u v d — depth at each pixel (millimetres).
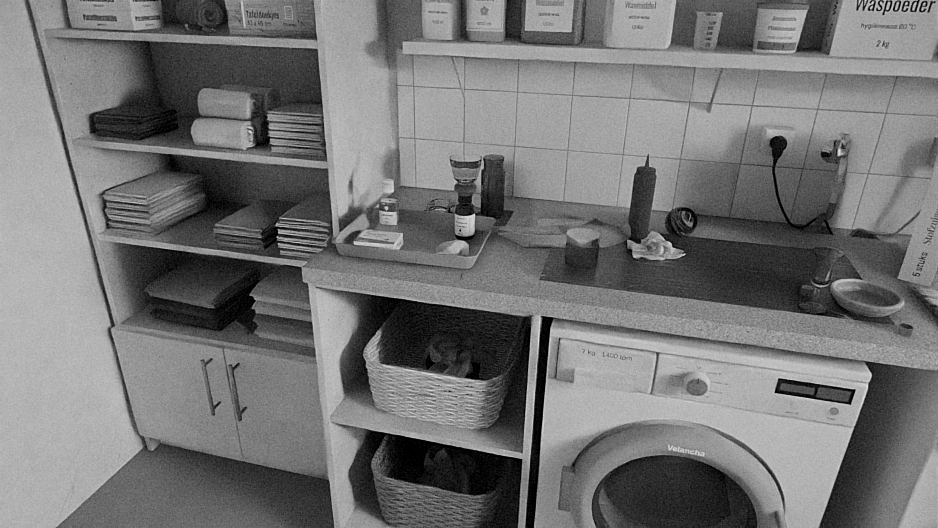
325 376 1497
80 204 1782
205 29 1531
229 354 1824
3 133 1538
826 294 1266
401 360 1768
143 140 1675
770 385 1194
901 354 1091
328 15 1385
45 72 1628
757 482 1242
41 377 1727
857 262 1416
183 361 1887
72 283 1789
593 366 1277
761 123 1559
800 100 1516
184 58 1893
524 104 1694
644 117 1626
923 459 1190
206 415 1960
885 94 1464
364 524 1740
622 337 1242
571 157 1720
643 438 1278
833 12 1332
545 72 1645
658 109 1609
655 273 1347
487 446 1456
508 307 1259
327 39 1394
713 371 1213
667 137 1632
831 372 1153
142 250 1979
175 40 1480
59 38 1607
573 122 1679
